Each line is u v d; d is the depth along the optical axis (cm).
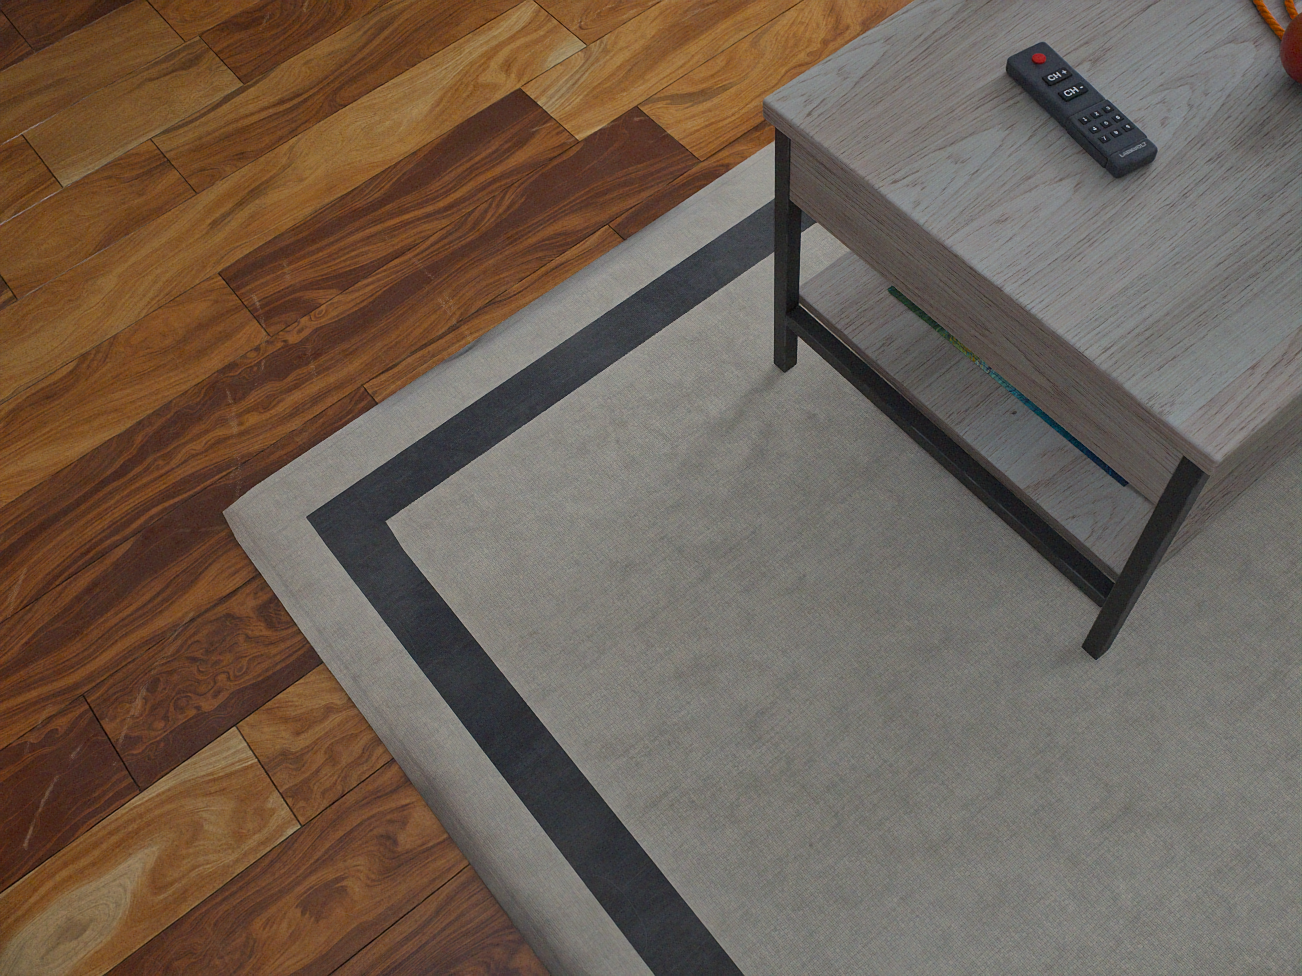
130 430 166.9
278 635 150.7
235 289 177.2
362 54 198.4
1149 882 128.9
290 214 183.2
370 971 131.2
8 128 196.7
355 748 143.1
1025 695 139.5
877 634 144.3
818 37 192.1
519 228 178.5
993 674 140.9
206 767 143.4
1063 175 117.6
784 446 157.3
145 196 187.3
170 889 137.0
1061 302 110.7
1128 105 121.1
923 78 125.0
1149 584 144.6
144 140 193.0
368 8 203.5
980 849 131.8
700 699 142.3
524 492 157.1
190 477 162.6
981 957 126.7
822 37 192.0
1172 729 136.4
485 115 189.7
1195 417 104.1
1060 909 128.4
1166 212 114.5
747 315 167.5
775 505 153.4
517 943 131.3
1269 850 129.5
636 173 181.7
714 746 139.5
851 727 139.3
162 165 190.1
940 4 129.8
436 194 182.8
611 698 143.2
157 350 173.1
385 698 145.4
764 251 172.5
